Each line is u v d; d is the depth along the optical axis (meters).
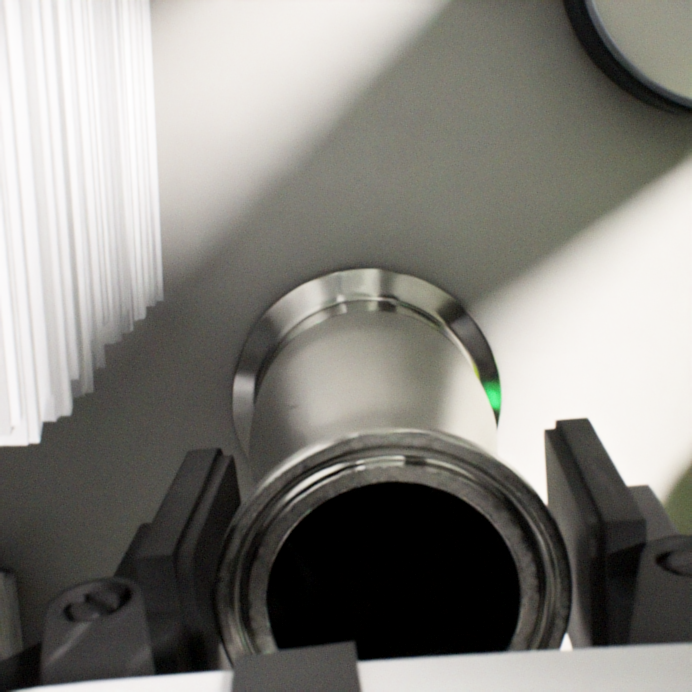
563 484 0.142
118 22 0.181
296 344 0.204
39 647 0.124
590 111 0.220
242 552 0.138
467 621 0.157
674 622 0.104
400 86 0.219
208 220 0.226
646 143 0.222
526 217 0.226
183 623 0.130
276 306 0.227
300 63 0.218
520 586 0.138
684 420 0.238
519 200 0.225
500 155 0.223
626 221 0.226
